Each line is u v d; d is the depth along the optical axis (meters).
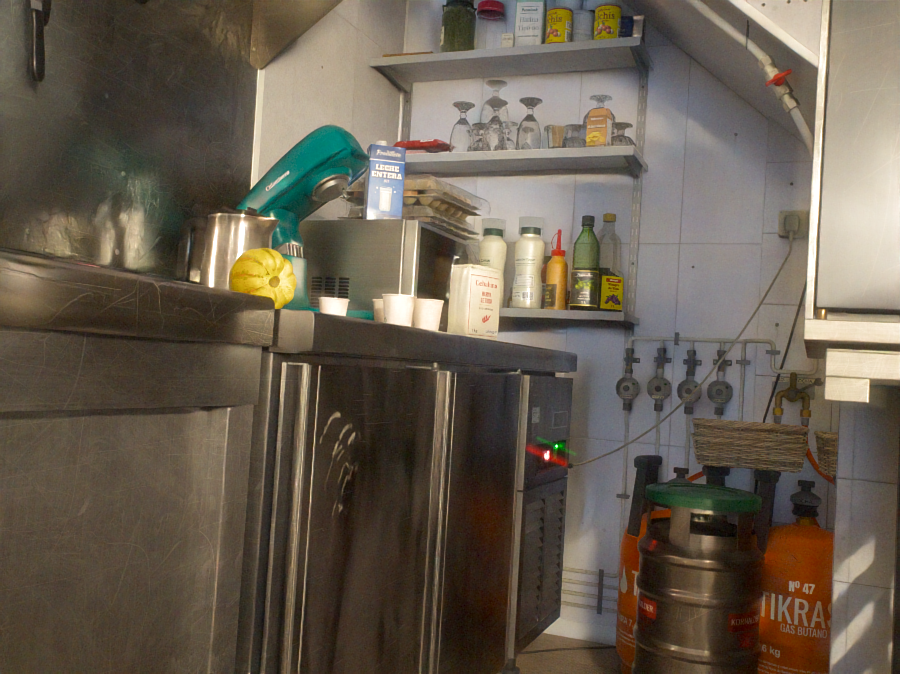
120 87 1.841
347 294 2.186
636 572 2.355
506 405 1.910
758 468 2.291
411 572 1.485
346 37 2.693
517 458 2.011
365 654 1.342
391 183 2.230
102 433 0.944
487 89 2.940
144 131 1.910
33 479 0.865
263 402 1.166
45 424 0.875
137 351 0.950
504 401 1.896
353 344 1.246
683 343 2.663
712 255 2.646
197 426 1.089
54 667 0.901
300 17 2.227
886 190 1.108
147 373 0.965
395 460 1.408
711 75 2.677
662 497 2.046
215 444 1.099
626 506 2.699
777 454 2.262
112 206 1.833
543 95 2.867
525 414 2.057
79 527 0.921
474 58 2.697
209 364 1.063
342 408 1.241
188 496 1.079
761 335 2.537
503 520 1.925
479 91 2.950
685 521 2.010
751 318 2.459
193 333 1.011
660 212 2.709
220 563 1.094
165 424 1.035
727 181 2.642
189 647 1.095
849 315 1.143
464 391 1.675
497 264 2.684
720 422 2.291
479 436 1.762
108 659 0.969
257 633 1.163
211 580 1.090
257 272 1.242
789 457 2.257
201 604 1.093
